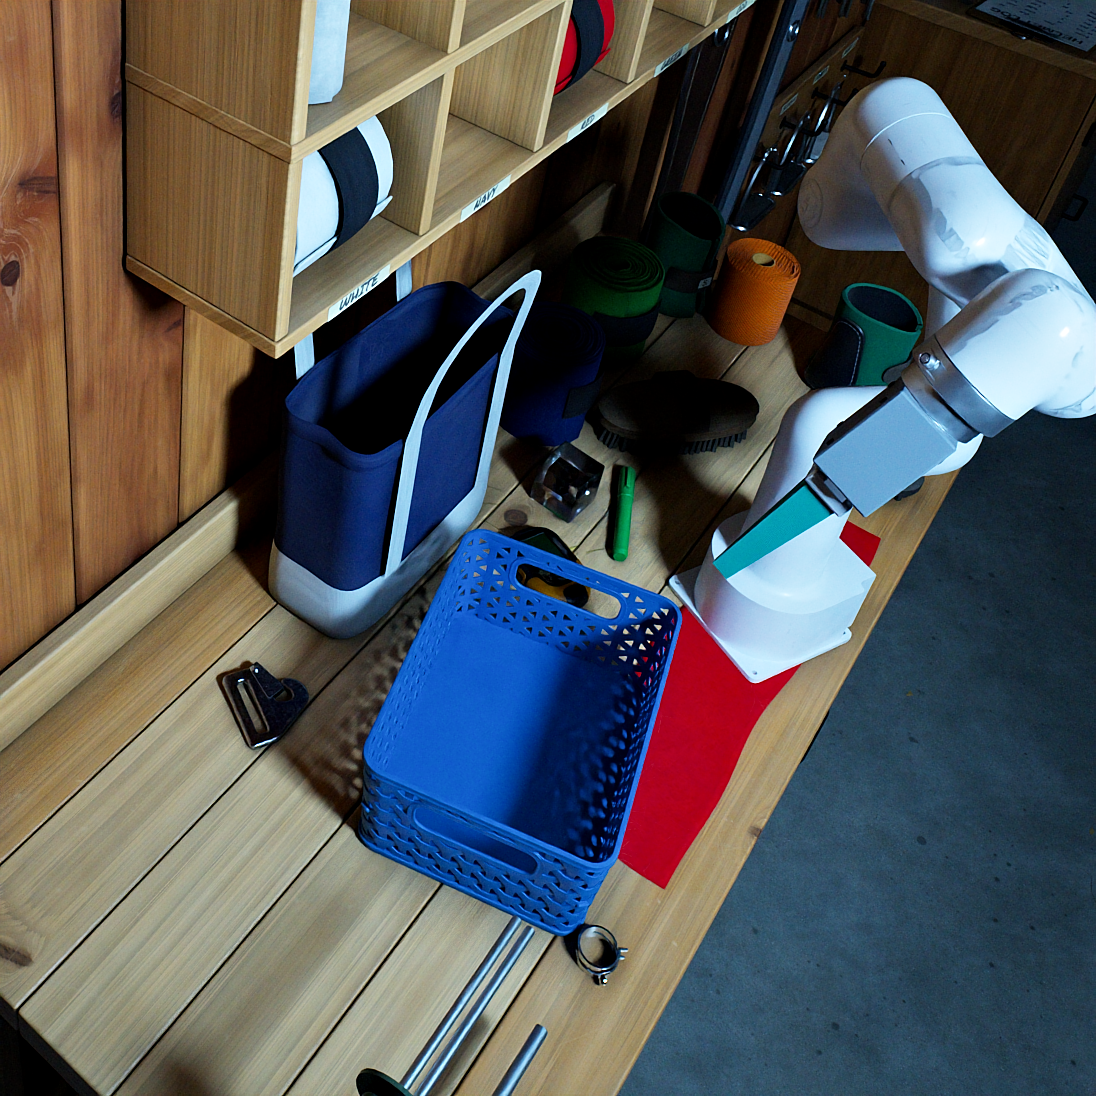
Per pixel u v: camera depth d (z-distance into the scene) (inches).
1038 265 37.53
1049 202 102.66
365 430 51.88
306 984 38.45
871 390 45.05
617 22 48.76
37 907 39.49
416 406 54.02
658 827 43.45
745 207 91.91
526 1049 35.57
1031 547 103.32
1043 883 80.70
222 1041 37.01
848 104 41.92
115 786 42.83
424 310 50.74
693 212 65.86
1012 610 97.97
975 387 34.86
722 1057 70.87
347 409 49.30
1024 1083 71.27
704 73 68.66
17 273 35.04
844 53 101.10
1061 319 33.82
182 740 44.38
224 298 36.36
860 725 88.61
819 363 61.33
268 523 52.38
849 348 59.78
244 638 47.90
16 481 39.05
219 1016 37.53
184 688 46.04
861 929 77.29
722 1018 72.49
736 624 48.67
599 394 60.45
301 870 41.26
